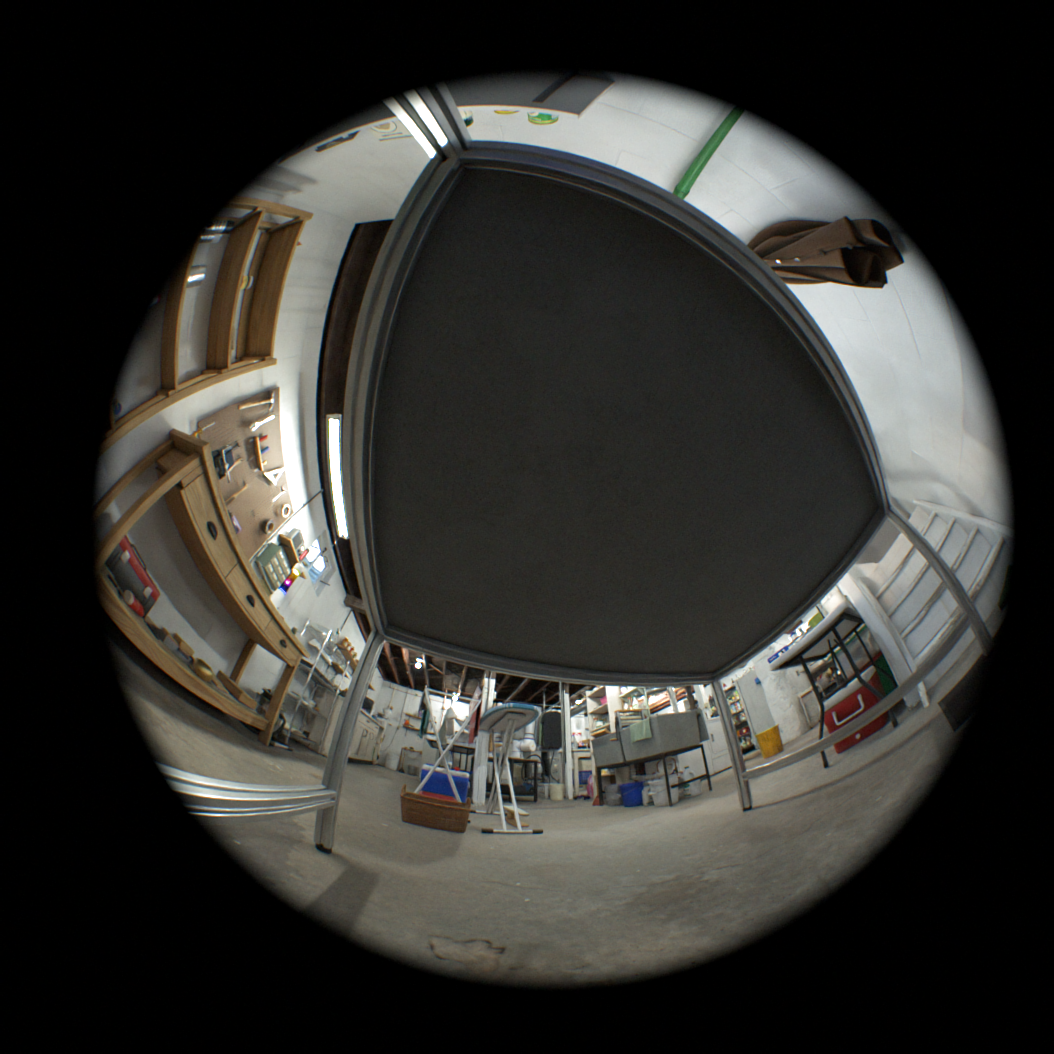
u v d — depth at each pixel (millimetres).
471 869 299
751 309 250
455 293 263
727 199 209
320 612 2247
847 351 472
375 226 720
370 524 486
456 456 426
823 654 1163
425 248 205
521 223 196
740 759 711
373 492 455
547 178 132
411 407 368
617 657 881
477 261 234
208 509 417
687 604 697
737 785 612
